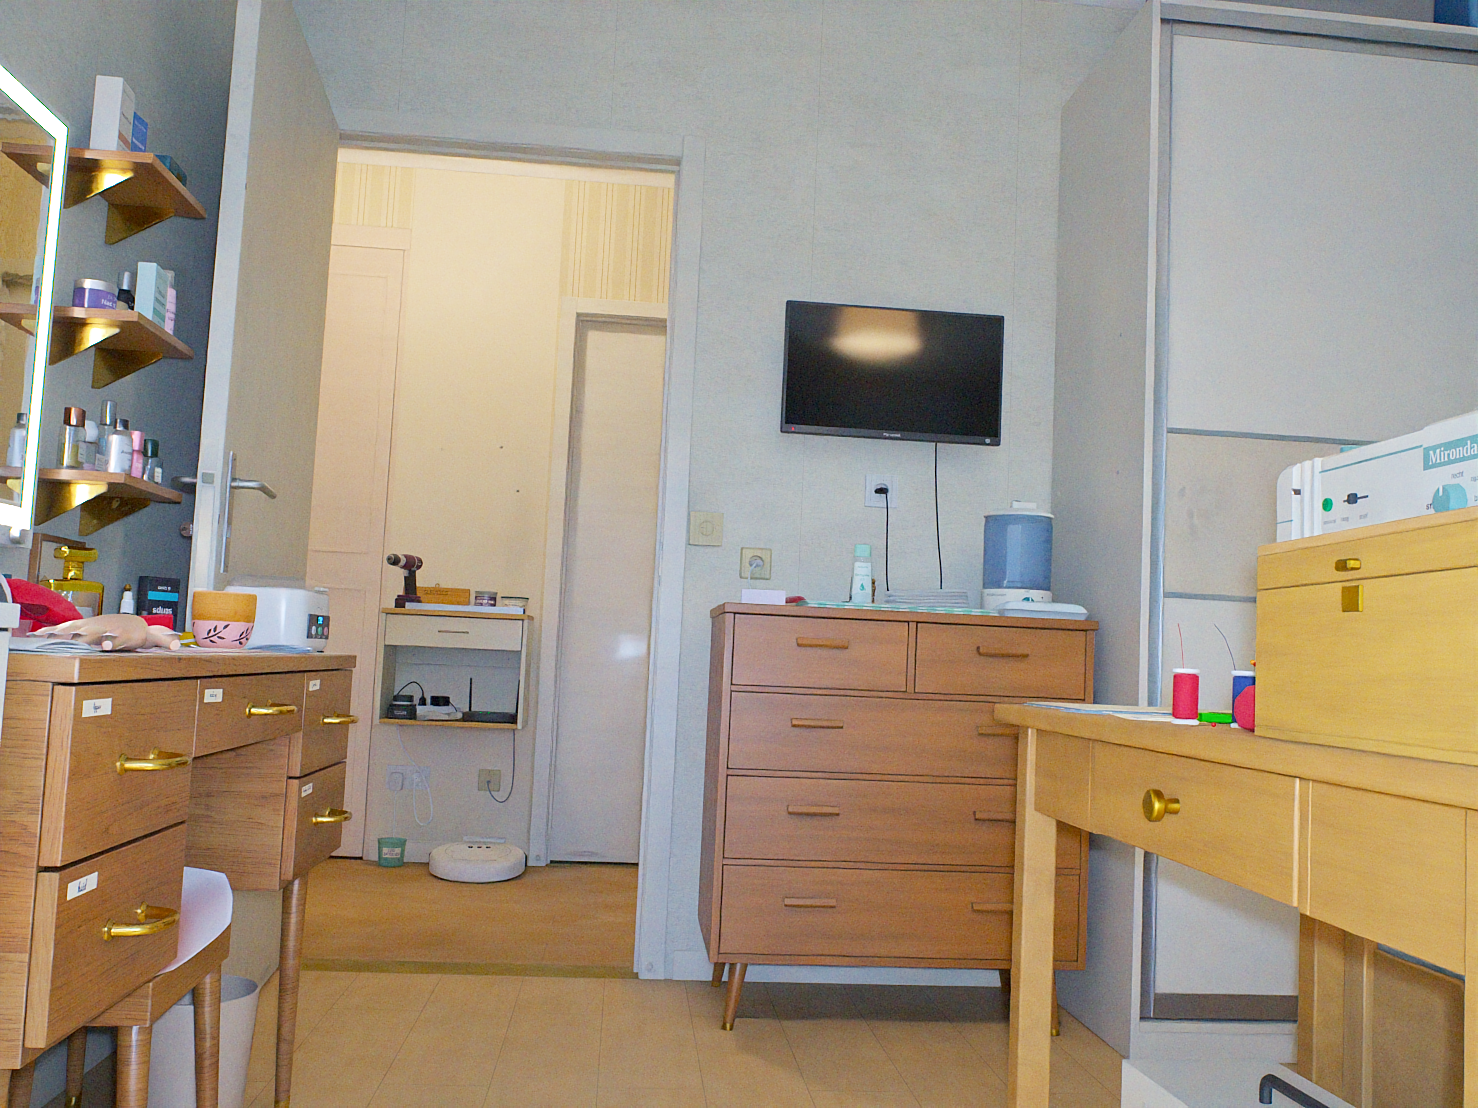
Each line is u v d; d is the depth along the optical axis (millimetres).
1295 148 2814
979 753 2770
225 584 2300
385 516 4725
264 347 2499
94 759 1141
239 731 1573
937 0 3386
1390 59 2853
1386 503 1254
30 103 1819
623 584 4844
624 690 4814
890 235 3325
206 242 2692
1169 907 2659
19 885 1073
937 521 3204
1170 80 2795
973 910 2722
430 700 4622
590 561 4838
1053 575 3252
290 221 2668
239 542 2389
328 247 3129
